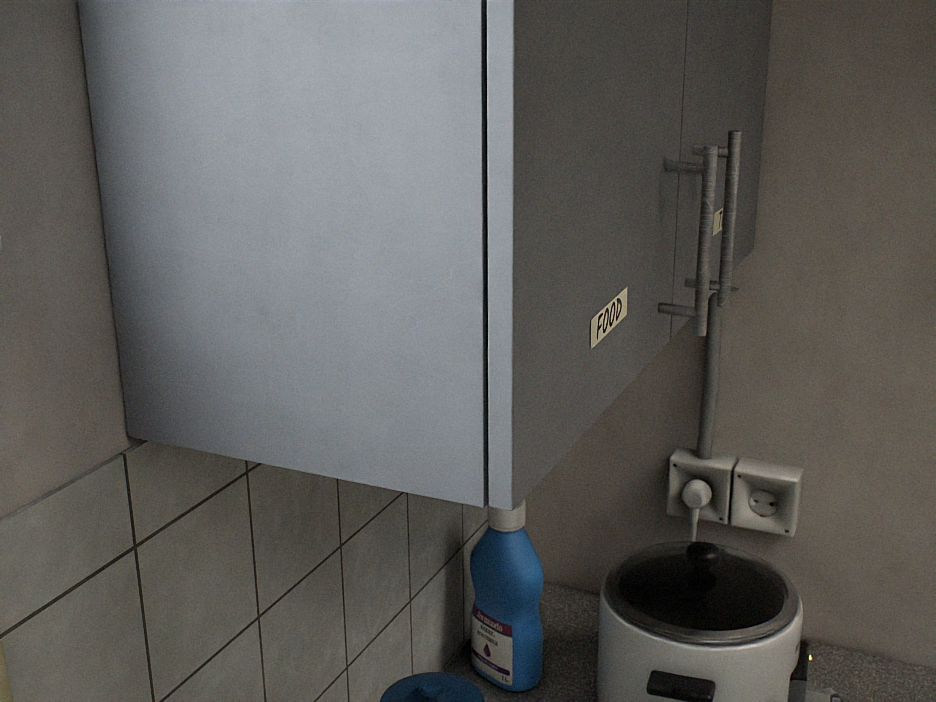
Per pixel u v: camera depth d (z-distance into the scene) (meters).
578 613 1.630
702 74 1.062
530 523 1.706
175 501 0.935
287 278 0.768
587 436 1.621
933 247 1.349
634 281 0.945
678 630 1.254
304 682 1.170
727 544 1.580
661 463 1.585
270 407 0.809
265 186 0.753
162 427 0.858
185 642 0.973
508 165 0.677
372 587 1.283
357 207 0.728
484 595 1.441
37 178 0.763
